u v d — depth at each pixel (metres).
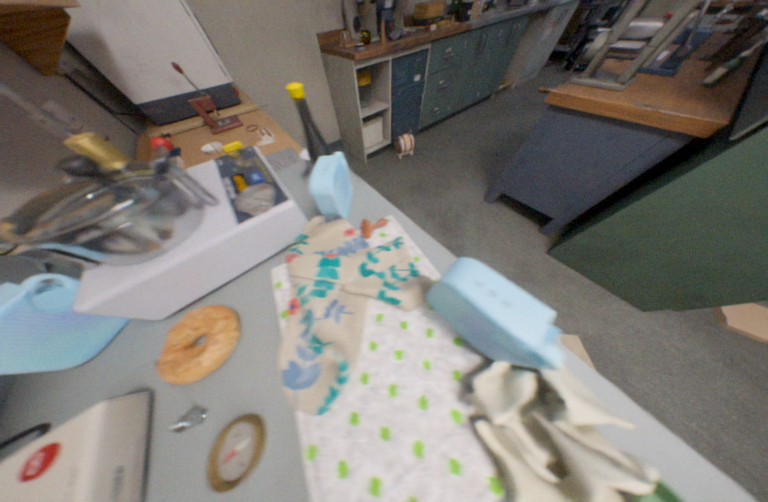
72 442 0.147
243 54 1.286
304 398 0.178
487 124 2.350
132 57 0.754
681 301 0.844
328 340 0.199
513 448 0.143
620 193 1.033
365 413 0.178
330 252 0.287
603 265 1.003
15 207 0.334
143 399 0.187
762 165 0.550
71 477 0.135
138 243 0.184
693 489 0.144
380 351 0.207
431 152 2.051
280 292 0.257
